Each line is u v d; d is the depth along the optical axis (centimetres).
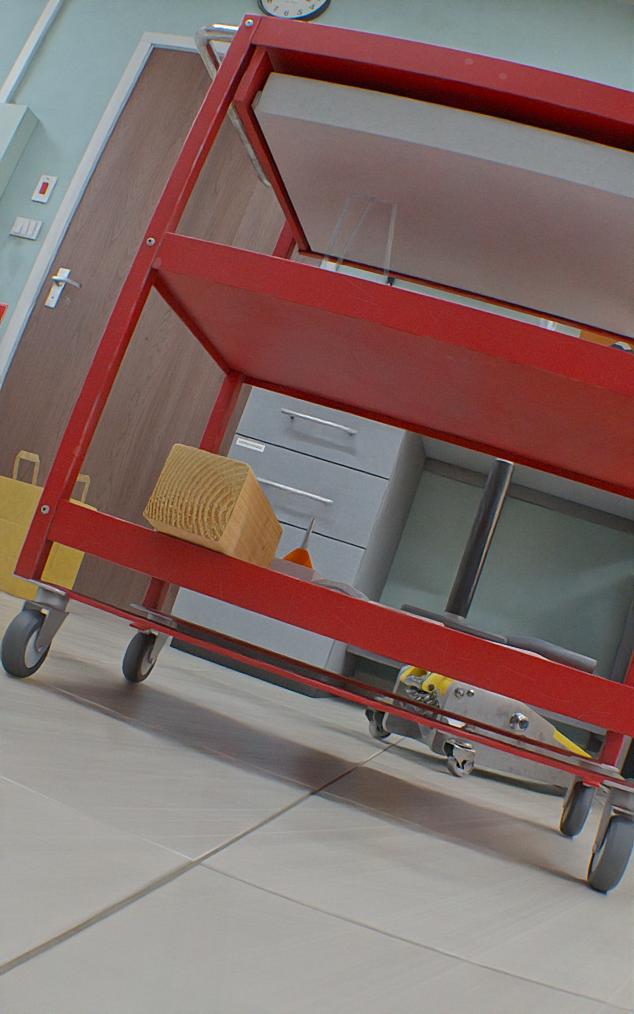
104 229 336.8
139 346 326.4
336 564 242.3
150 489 317.1
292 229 146.9
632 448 118.7
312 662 239.3
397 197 124.9
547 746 129.1
